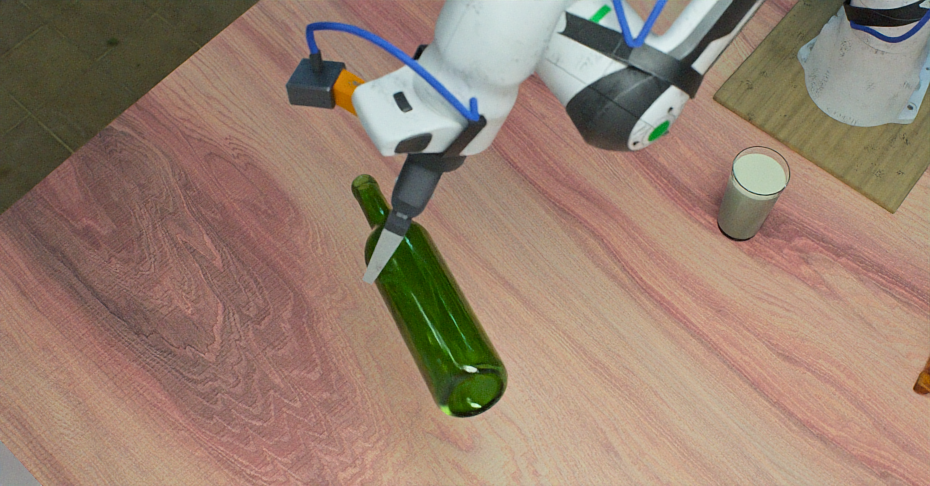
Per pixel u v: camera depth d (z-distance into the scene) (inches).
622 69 29.78
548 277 49.14
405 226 34.15
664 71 29.56
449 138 31.68
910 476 43.93
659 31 56.47
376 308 48.53
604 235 50.20
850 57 49.71
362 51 56.21
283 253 50.09
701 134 53.02
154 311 48.68
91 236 50.80
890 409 45.46
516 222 50.67
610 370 46.73
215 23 94.89
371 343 47.65
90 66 92.75
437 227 50.62
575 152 52.63
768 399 45.86
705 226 50.33
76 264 50.03
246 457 45.06
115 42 93.89
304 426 45.72
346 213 51.13
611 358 47.02
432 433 45.45
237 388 46.68
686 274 49.05
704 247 49.75
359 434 45.49
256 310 48.60
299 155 52.91
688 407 45.77
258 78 55.45
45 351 47.76
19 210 51.65
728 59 55.42
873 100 51.06
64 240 50.72
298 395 46.46
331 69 33.69
